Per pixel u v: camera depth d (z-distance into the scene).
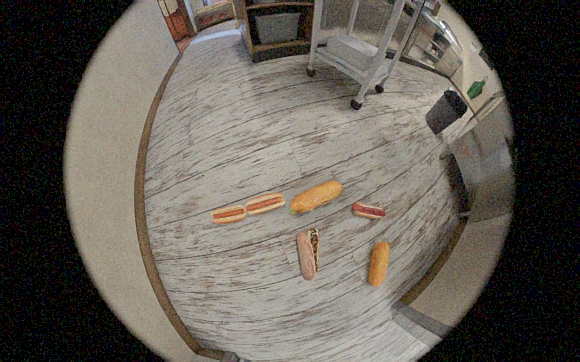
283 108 0.711
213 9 1.419
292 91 0.761
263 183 0.574
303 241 0.453
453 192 0.533
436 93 0.975
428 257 0.412
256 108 0.714
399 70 1.012
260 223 0.519
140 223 0.427
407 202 0.535
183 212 0.520
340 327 0.328
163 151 0.634
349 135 0.657
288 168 0.596
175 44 0.973
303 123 0.676
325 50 0.612
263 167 0.598
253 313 0.370
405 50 0.924
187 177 0.579
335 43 0.522
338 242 0.491
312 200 0.470
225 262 0.456
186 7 0.902
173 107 0.767
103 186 0.218
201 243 0.477
